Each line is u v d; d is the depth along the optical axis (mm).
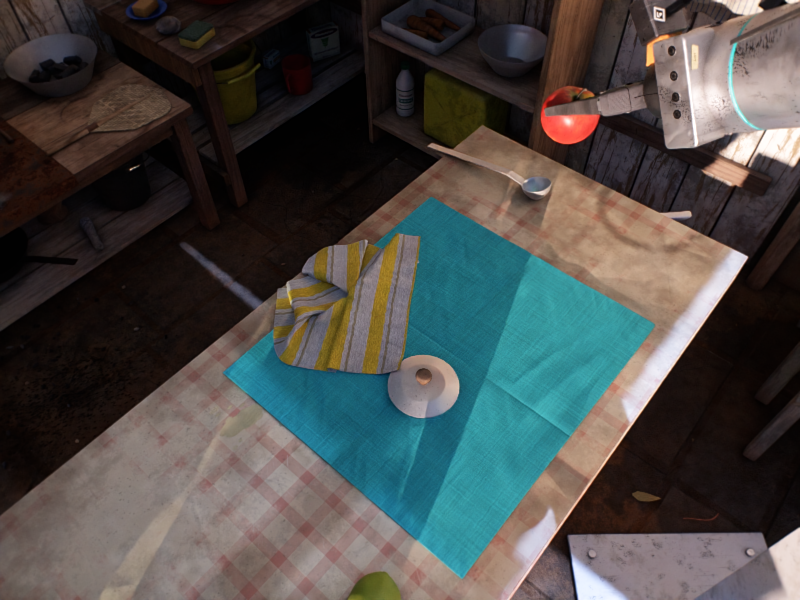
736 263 1014
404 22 2216
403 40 2141
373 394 876
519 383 885
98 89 1970
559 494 790
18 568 744
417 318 954
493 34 2052
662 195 2161
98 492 798
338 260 1021
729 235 2084
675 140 578
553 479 802
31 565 746
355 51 2674
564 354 913
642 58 1909
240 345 930
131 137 1824
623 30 1902
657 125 2012
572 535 1610
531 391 877
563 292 981
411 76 2370
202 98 1997
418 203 1105
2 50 1993
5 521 778
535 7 2042
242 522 773
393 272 997
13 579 737
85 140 1819
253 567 742
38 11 2014
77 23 2126
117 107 1901
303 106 2418
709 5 1639
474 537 758
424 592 723
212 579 734
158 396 880
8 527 773
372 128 2510
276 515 778
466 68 2048
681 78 550
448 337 932
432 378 871
